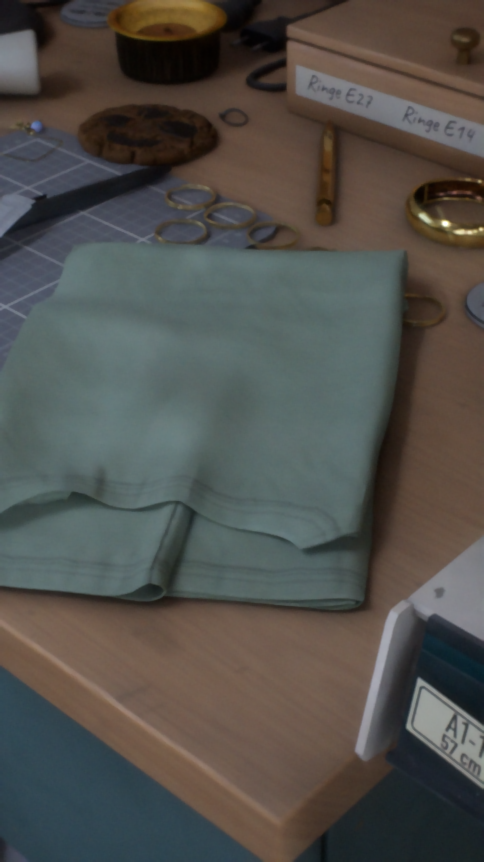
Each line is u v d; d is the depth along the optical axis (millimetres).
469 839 657
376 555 593
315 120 953
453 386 694
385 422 645
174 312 729
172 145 901
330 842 543
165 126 926
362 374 677
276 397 674
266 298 739
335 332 717
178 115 940
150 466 631
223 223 829
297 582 572
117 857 633
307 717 521
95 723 544
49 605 571
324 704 526
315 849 539
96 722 543
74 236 819
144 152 891
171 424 647
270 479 623
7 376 671
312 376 687
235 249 772
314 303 739
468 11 950
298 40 936
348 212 845
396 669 376
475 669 359
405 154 909
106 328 708
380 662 370
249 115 963
